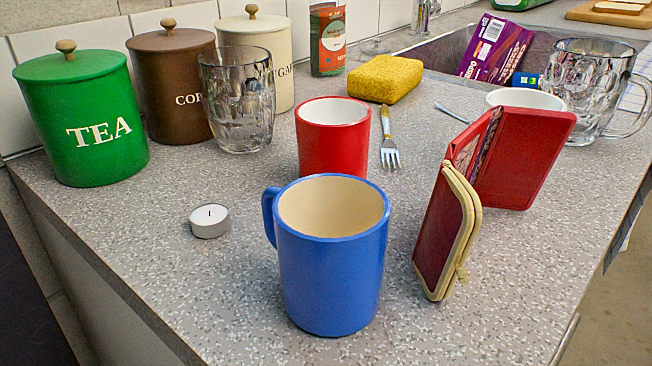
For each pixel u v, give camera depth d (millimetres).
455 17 1227
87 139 466
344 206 341
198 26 690
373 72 691
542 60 1114
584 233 413
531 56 1128
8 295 523
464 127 617
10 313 532
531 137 383
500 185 423
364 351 307
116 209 459
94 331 640
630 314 1459
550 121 371
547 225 424
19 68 455
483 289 355
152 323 363
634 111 650
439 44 1063
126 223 438
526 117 371
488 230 419
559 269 373
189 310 341
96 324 595
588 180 493
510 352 304
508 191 427
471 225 278
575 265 377
